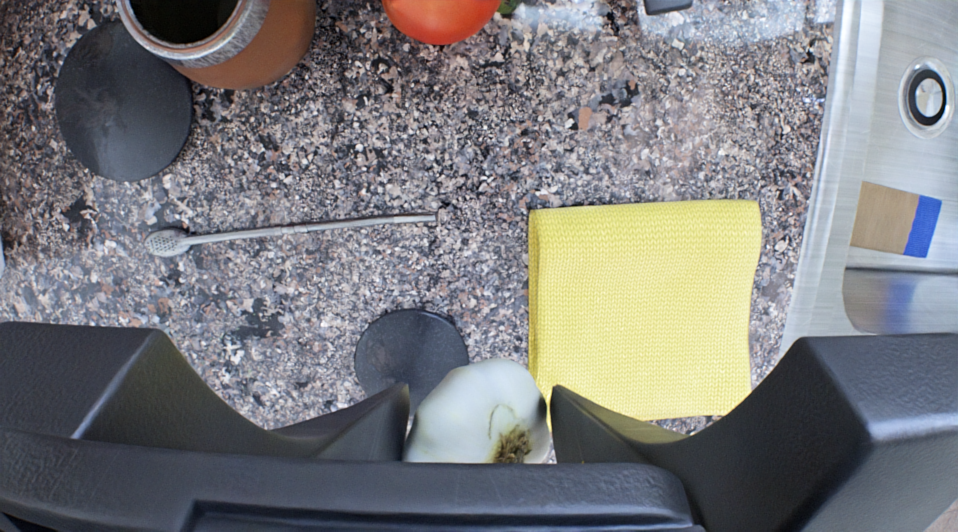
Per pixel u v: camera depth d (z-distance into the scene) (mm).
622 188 295
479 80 276
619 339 310
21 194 281
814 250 306
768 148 292
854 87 281
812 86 283
